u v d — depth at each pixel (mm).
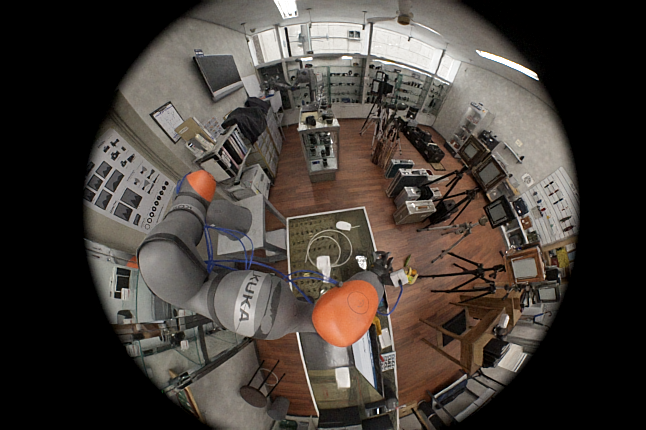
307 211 1692
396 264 1329
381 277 281
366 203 1724
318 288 492
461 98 1555
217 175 865
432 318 945
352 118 3007
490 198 1524
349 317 162
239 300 131
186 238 150
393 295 1162
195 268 144
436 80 1759
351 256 555
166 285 78
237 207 597
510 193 979
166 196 523
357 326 152
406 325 964
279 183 1943
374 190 1824
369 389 220
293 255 562
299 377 680
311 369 287
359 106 2702
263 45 1835
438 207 1336
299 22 719
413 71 1714
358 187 1854
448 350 643
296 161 2175
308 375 278
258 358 752
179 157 513
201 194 302
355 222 632
